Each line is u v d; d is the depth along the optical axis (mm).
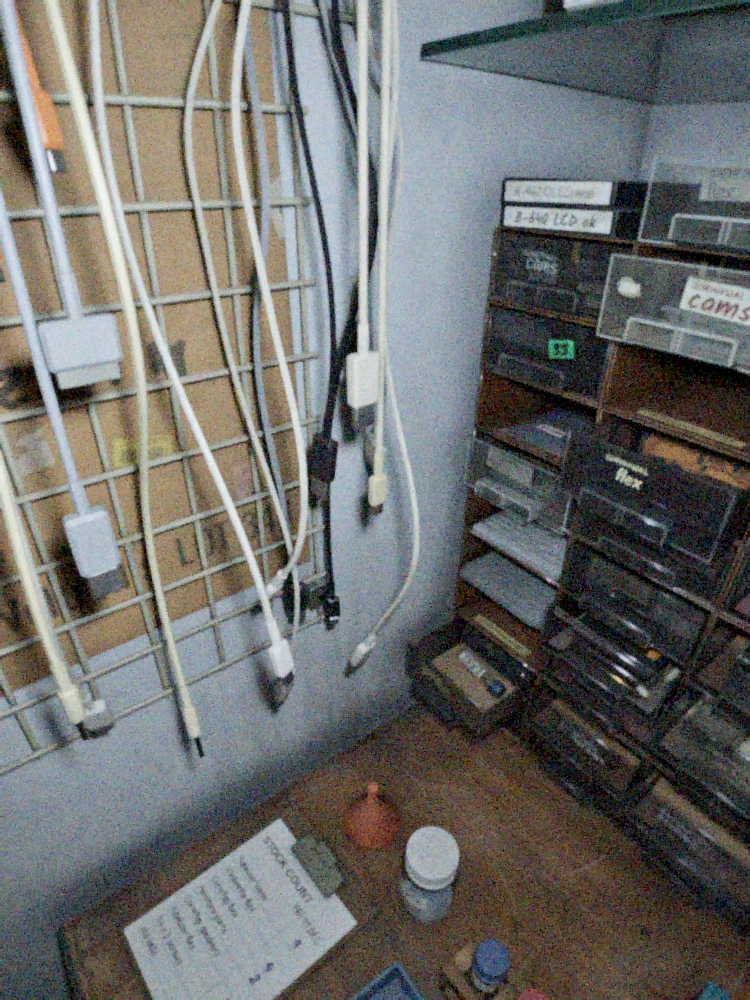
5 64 223
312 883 462
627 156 497
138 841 475
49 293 270
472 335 469
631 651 434
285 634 453
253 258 326
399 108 343
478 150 393
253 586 436
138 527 352
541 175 441
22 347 272
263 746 527
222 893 454
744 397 405
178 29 255
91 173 162
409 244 392
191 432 348
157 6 246
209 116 279
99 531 208
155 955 413
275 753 543
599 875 470
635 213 346
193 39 260
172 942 421
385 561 524
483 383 476
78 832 428
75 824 423
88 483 303
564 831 504
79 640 345
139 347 199
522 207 384
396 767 562
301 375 382
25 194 247
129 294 183
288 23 221
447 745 585
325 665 534
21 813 388
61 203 257
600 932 432
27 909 428
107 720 330
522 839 499
